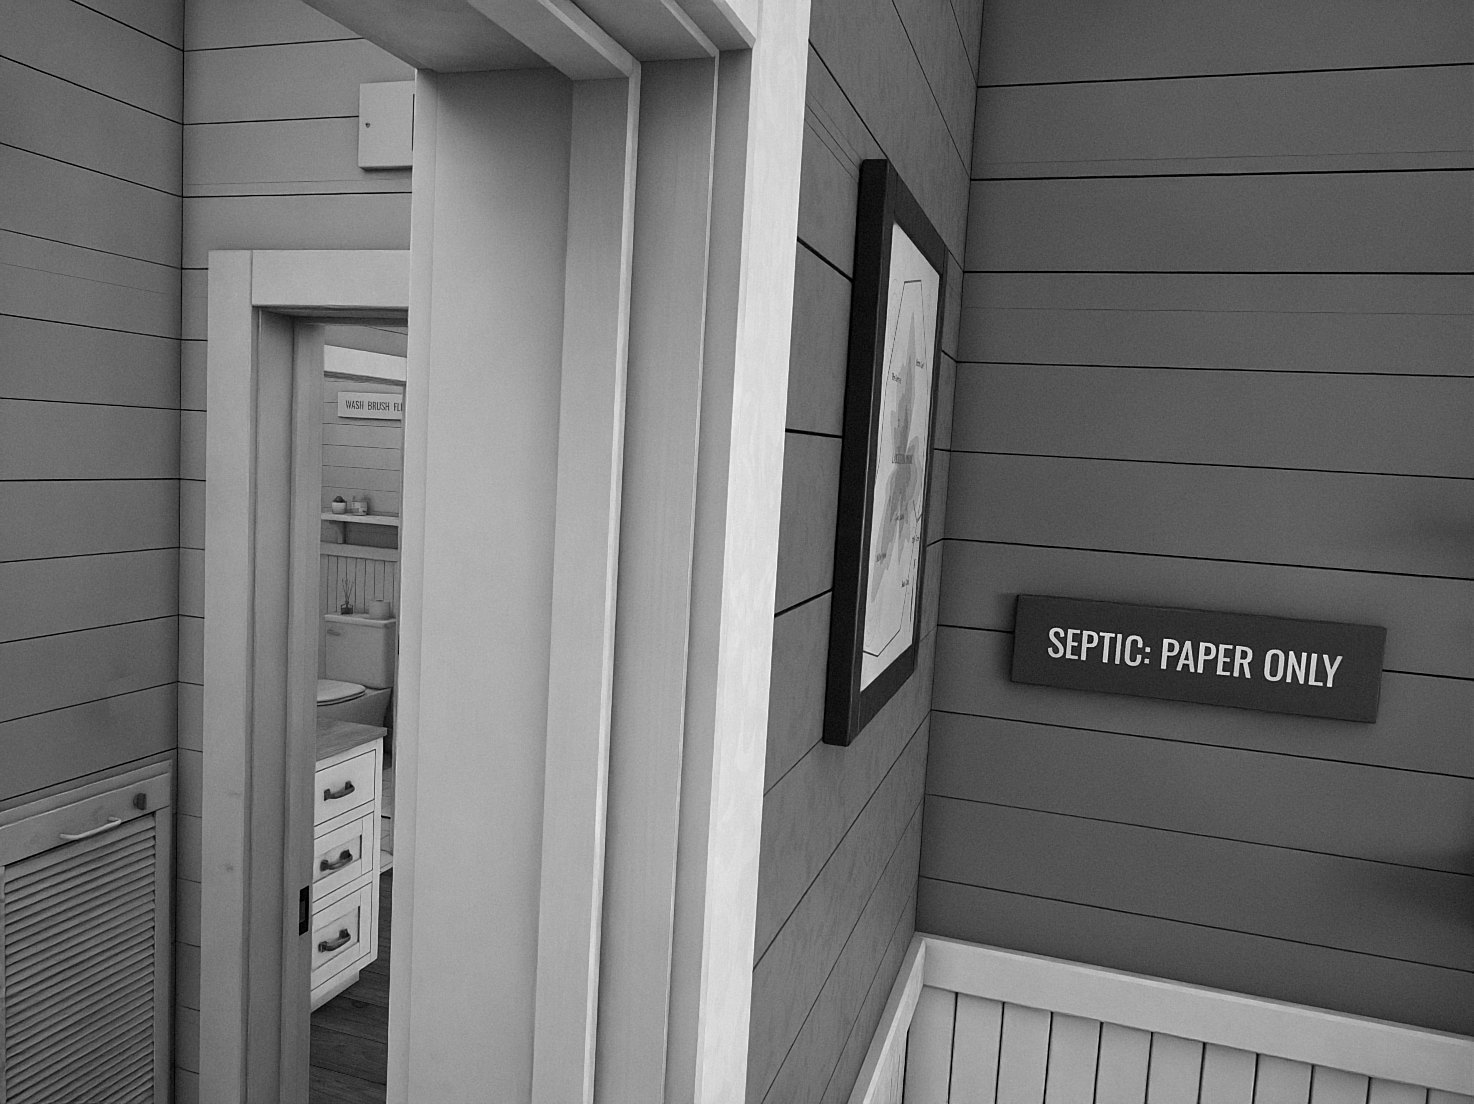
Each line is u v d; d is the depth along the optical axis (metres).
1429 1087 1.357
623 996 0.581
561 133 0.557
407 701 0.617
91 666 1.783
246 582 1.871
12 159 1.586
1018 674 1.476
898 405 0.978
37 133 1.619
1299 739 1.391
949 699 1.527
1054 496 1.464
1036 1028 1.521
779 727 0.750
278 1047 2.039
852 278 0.848
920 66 1.057
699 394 0.547
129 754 1.870
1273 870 1.412
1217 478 1.400
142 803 1.868
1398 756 1.357
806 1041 0.922
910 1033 1.578
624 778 0.572
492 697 0.593
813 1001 0.935
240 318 1.834
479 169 0.573
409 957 0.629
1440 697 1.338
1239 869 1.425
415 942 0.620
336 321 1.893
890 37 0.910
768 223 0.565
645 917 0.574
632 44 0.518
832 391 0.817
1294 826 1.400
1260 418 1.379
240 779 1.903
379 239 1.763
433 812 0.611
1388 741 1.360
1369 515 1.349
